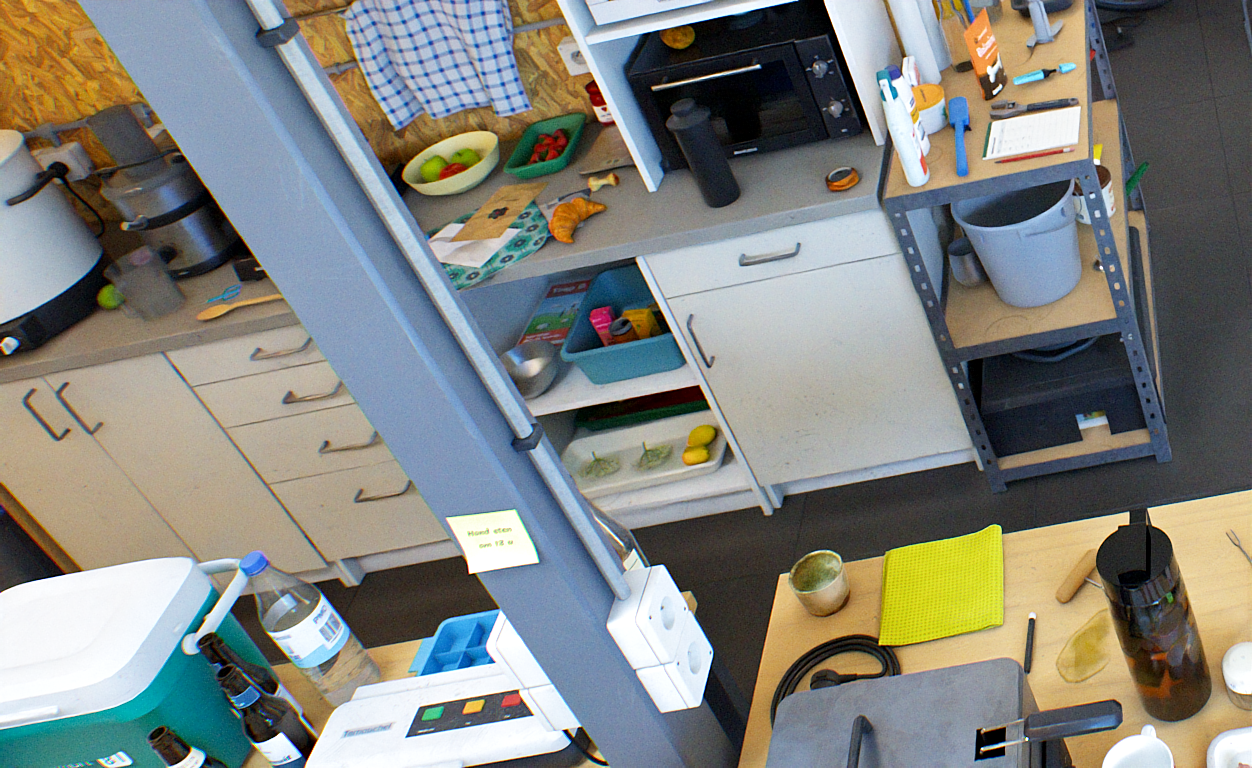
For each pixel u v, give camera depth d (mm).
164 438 3290
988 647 1892
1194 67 4982
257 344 3149
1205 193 4303
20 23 3323
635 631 1602
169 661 1881
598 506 3496
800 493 3556
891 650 1912
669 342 3266
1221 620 1849
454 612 3458
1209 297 3873
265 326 3072
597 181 3207
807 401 3311
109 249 3503
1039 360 3397
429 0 3285
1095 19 3821
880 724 1587
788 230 3040
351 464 3359
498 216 3206
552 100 3497
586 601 1567
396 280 1336
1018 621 1919
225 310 3107
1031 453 3392
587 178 3283
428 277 1361
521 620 1573
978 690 1598
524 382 3276
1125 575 1597
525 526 1492
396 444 1421
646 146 3153
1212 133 4586
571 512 1542
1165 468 3360
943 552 2045
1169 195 4335
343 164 1292
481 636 2100
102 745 1868
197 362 3170
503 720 1859
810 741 1588
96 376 3180
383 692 1951
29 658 1847
